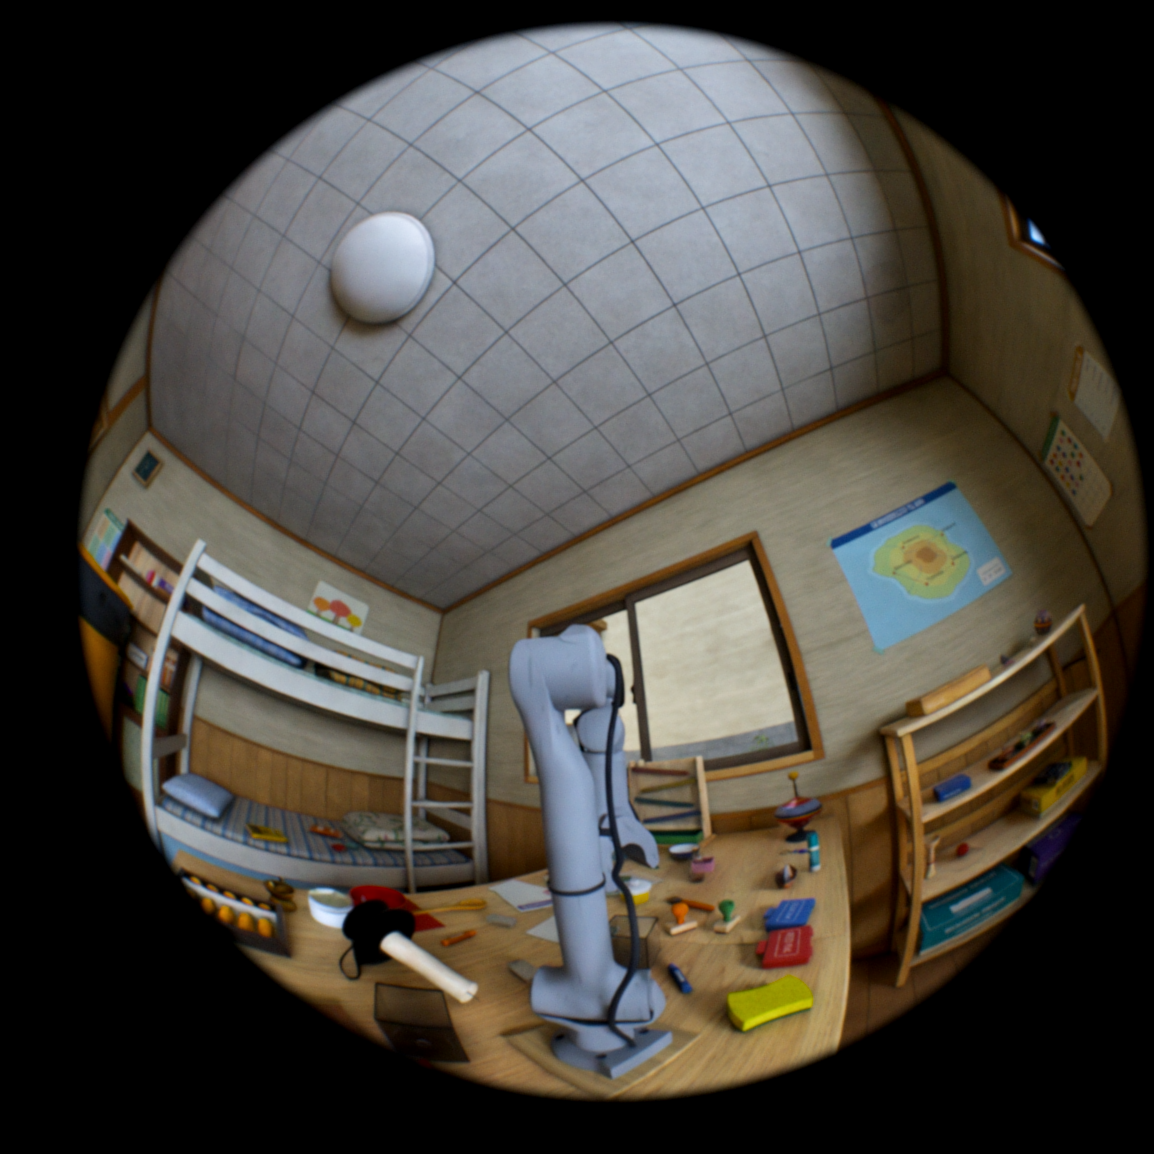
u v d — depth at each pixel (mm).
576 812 190
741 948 210
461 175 437
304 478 1391
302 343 762
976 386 761
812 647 1050
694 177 523
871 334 956
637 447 1586
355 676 1364
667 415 1432
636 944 123
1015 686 429
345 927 107
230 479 1155
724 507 1587
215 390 636
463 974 142
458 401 1256
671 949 247
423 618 2728
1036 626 379
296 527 1718
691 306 986
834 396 1291
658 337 1104
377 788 1636
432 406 1249
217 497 1123
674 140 389
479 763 1676
